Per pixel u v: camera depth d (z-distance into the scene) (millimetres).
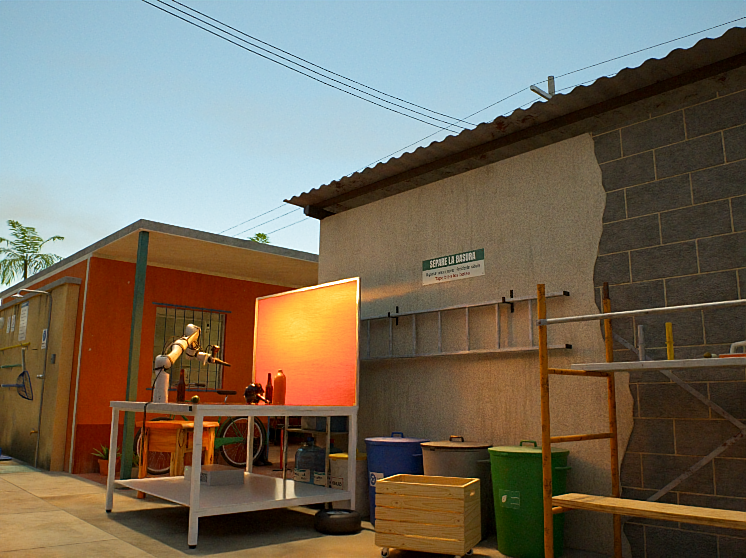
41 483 6052
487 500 4058
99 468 7051
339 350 4881
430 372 4827
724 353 3282
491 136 4558
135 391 6069
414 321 4951
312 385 5080
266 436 8041
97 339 7236
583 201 4039
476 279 4615
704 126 3519
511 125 4417
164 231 6443
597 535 3656
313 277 8697
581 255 3998
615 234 3849
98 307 7293
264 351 5684
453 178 4923
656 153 3716
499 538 3660
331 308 5029
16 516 4390
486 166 4688
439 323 4747
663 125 3705
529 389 4150
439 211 4988
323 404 4940
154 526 4235
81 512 4643
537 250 4253
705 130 3511
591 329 3876
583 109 4061
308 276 8630
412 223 5199
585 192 4036
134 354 6112
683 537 3301
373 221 5573
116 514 4616
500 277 4454
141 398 7496
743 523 2513
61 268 8224
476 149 4708
